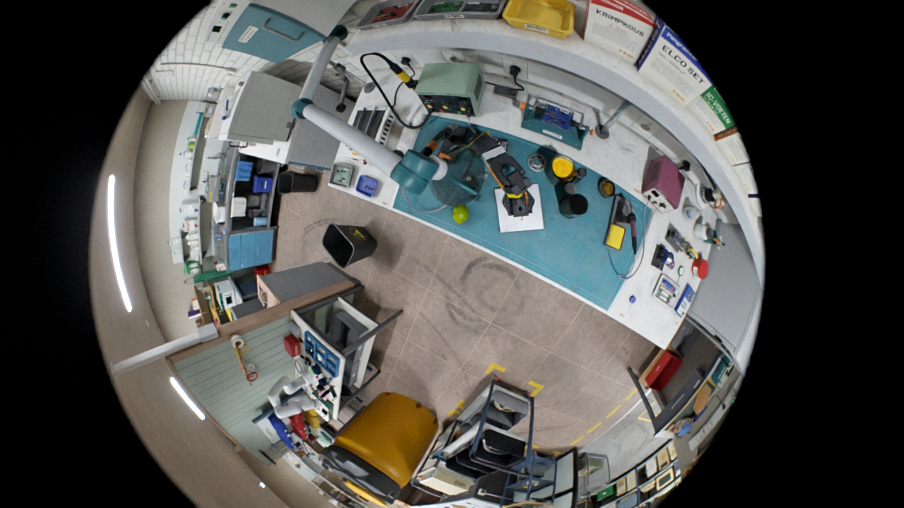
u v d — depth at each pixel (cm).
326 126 37.8
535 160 59.5
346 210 198.4
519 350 152.1
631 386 106.3
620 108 28.2
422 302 180.9
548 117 48.0
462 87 51.3
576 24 11.0
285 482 178.4
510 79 55.2
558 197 58.8
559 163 48.1
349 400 168.3
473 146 47.0
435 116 70.0
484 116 63.0
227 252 191.1
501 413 142.7
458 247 159.1
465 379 177.7
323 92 98.0
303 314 137.7
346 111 124.3
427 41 25.1
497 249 70.9
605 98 32.4
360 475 110.4
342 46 50.3
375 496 103.0
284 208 249.0
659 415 43.0
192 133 101.5
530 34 16.1
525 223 64.3
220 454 84.9
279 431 117.6
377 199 87.5
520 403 135.3
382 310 201.4
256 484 105.9
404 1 20.0
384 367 218.0
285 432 119.2
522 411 127.0
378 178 85.5
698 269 29.5
